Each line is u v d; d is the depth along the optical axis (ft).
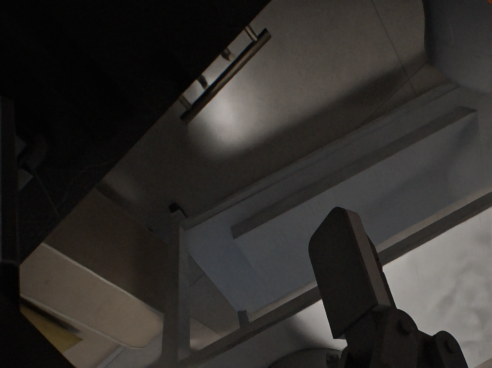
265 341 2.090
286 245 3.823
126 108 1.365
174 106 3.636
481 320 2.662
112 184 3.826
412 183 3.922
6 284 0.194
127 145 1.429
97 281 2.594
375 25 3.833
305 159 3.745
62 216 1.488
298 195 3.785
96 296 2.646
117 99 1.342
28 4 1.142
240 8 1.317
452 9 0.719
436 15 0.762
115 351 4.898
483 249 2.273
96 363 3.510
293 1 3.496
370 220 3.998
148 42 1.284
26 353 0.168
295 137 4.177
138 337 2.956
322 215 3.773
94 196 3.270
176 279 2.865
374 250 0.405
